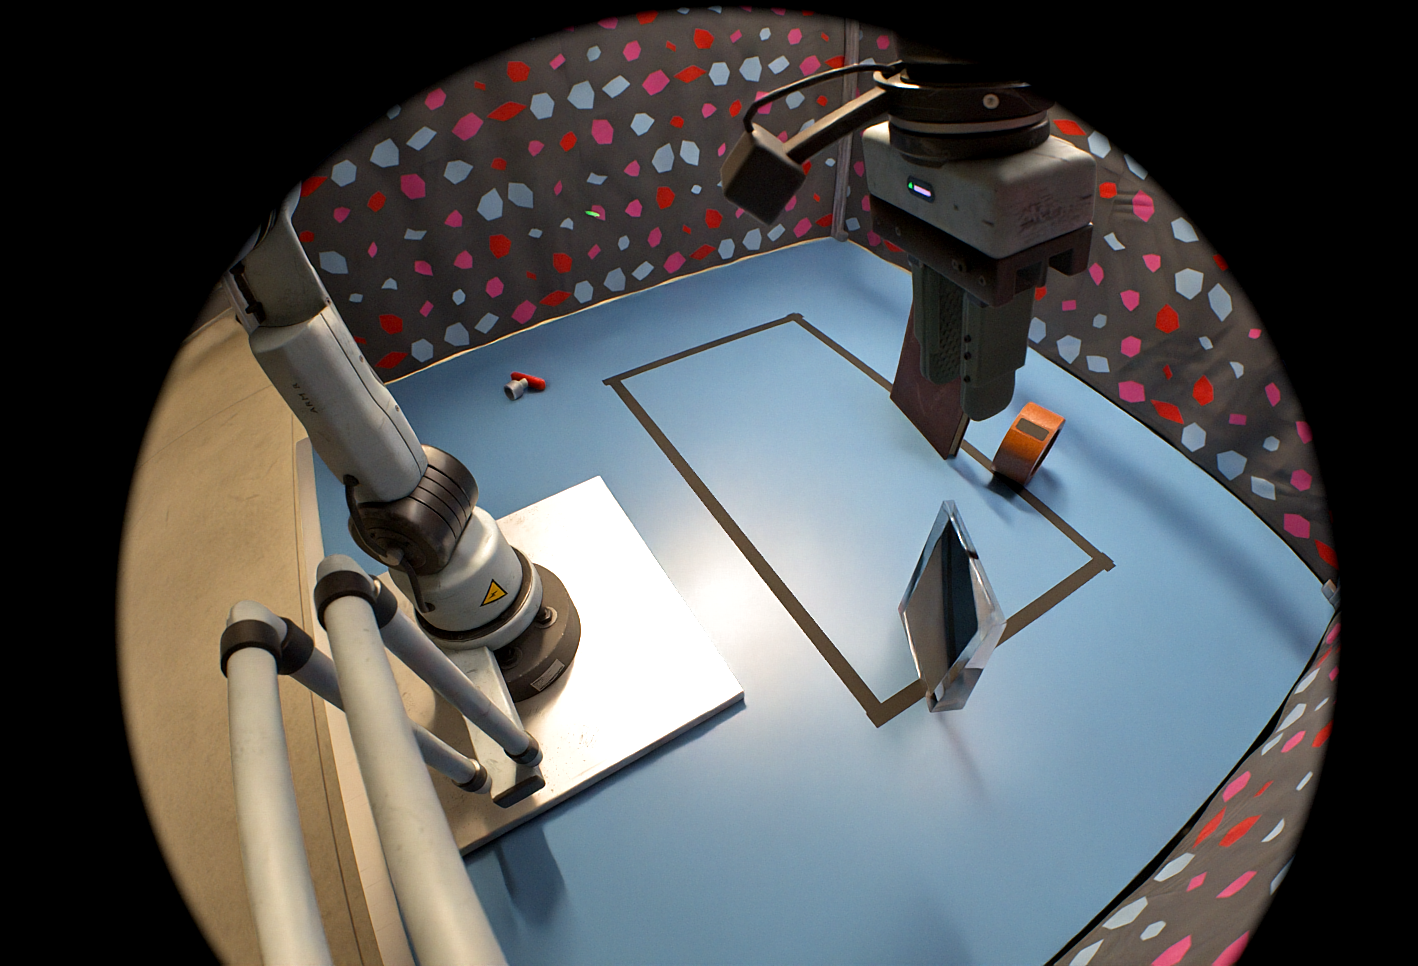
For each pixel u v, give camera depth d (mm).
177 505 1932
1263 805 366
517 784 411
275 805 142
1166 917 339
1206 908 301
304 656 224
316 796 1272
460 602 440
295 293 263
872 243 1094
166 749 1340
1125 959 328
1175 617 590
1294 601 594
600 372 885
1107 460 736
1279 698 526
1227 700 531
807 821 491
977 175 162
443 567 409
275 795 145
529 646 528
